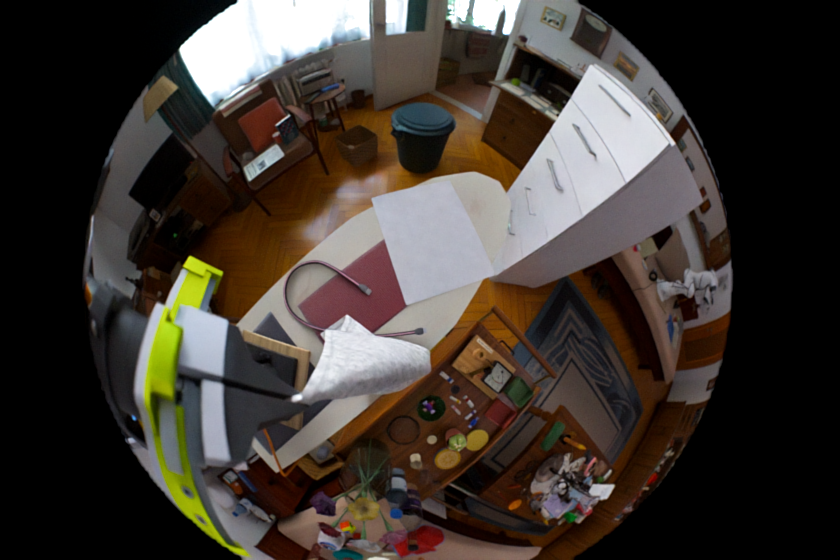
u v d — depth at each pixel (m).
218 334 0.078
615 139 0.296
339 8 0.614
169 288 0.693
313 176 1.511
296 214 1.406
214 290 0.116
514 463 0.611
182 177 0.866
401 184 1.508
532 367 1.173
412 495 0.416
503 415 0.570
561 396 1.111
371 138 1.370
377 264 0.432
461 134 1.737
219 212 1.249
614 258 0.992
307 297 0.406
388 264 0.433
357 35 0.932
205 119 0.677
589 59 0.467
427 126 1.089
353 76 1.490
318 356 0.376
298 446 0.315
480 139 1.736
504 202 0.496
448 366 0.616
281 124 0.929
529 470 0.586
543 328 1.248
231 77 0.616
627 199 0.345
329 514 0.196
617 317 1.299
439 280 0.428
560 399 1.105
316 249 0.436
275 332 0.382
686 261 0.627
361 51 1.236
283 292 0.399
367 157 1.531
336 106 1.235
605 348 1.212
